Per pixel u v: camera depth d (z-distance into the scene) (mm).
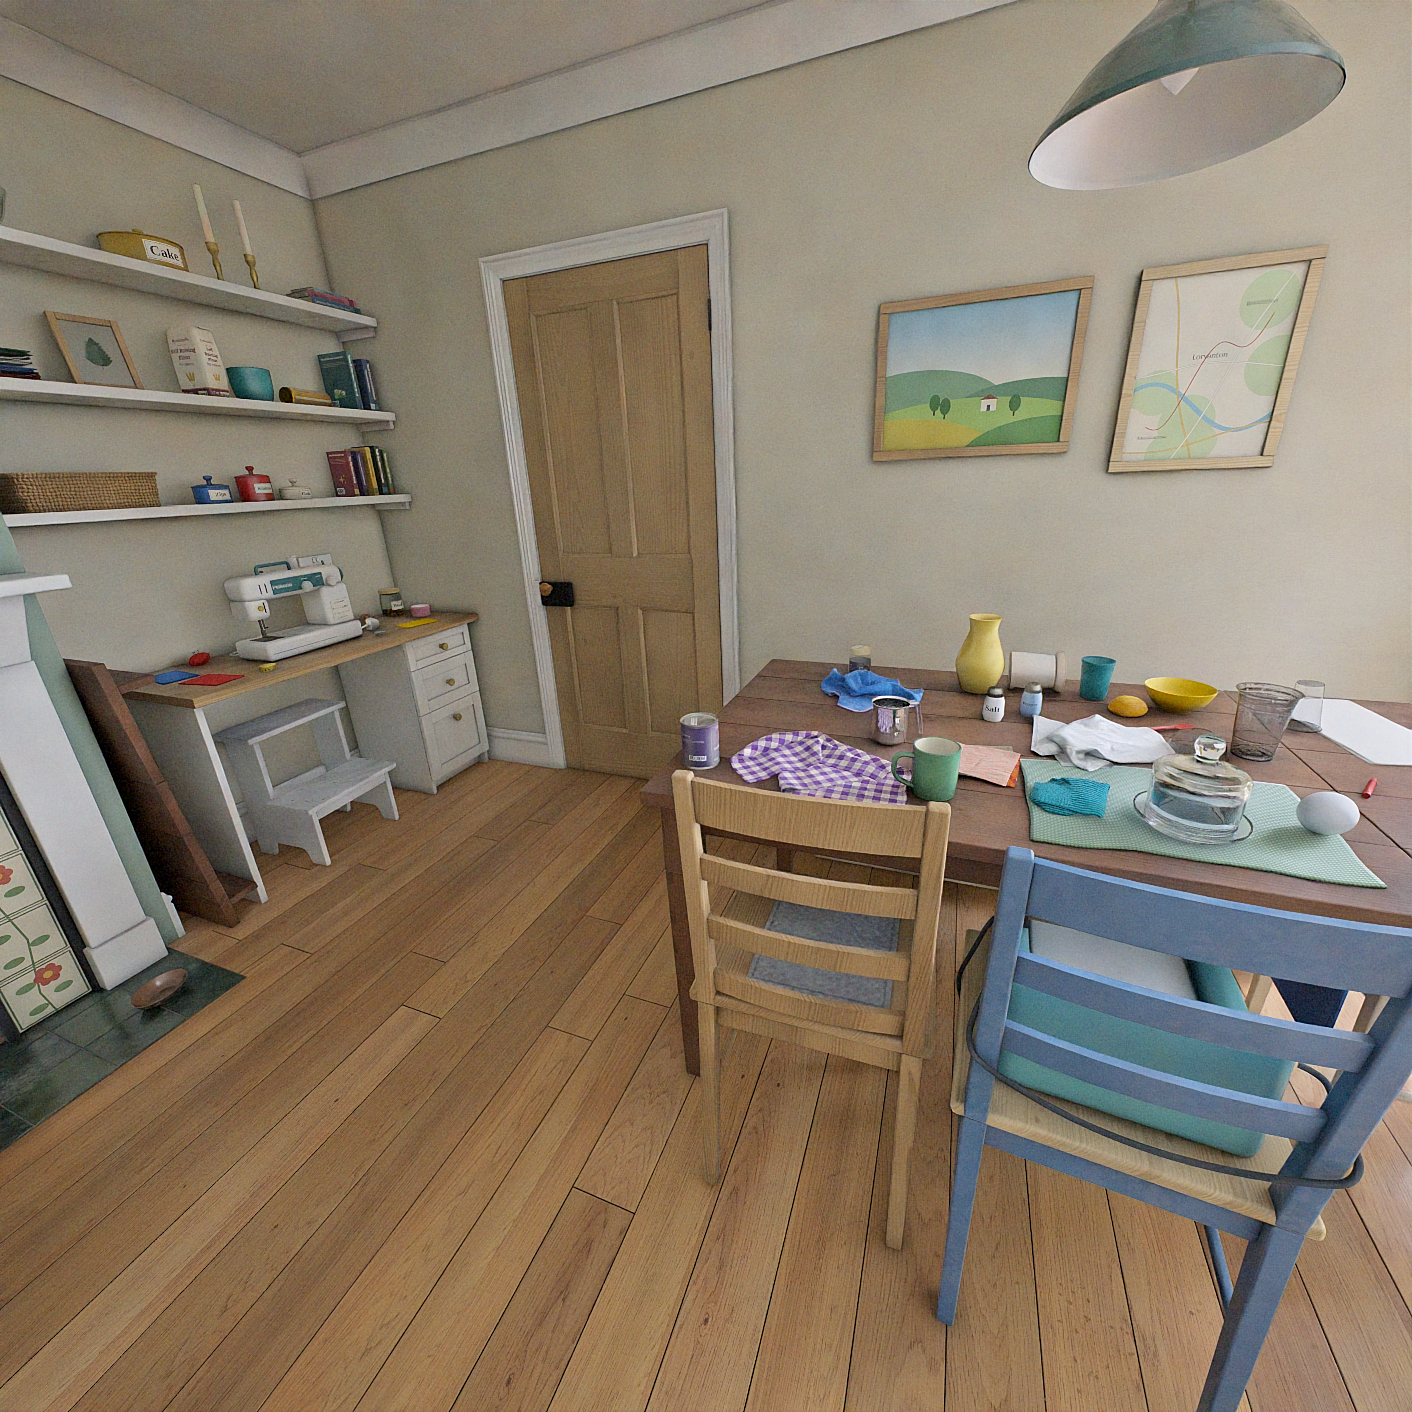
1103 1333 969
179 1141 1315
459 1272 1077
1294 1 1382
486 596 2782
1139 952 988
